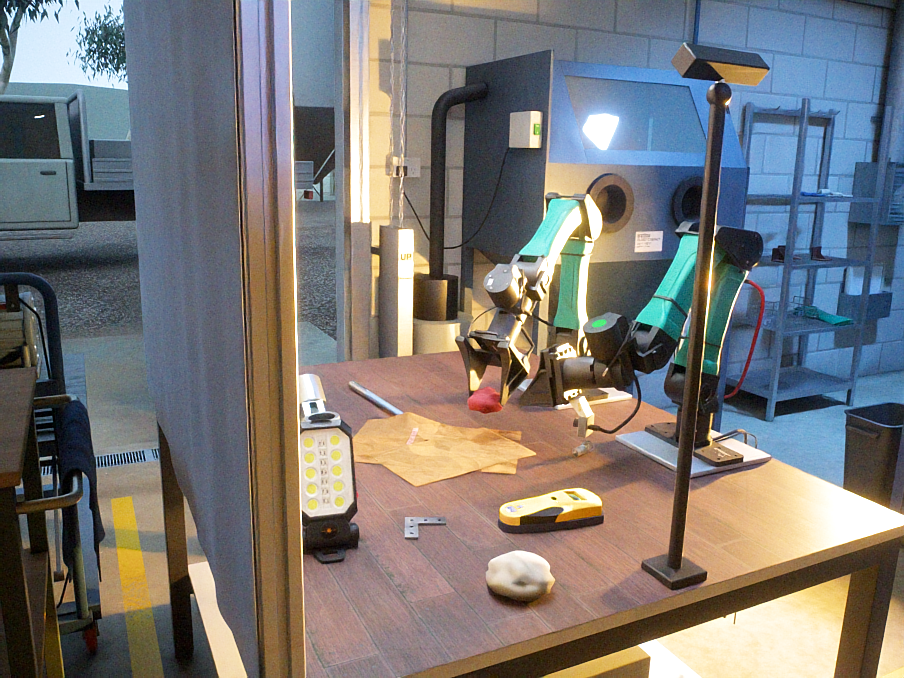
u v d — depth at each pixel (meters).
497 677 0.845
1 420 1.097
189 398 1.001
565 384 1.299
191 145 0.807
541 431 1.493
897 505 2.494
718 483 1.265
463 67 3.059
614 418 1.578
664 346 1.265
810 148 4.017
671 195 2.854
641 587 0.948
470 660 0.810
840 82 4.016
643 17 3.384
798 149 3.483
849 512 1.165
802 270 4.183
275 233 0.630
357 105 2.815
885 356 4.678
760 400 4.101
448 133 3.089
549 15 3.178
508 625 0.865
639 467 1.326
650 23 3.407
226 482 0.793
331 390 1.726
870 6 4.001
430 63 2.995
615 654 1.214
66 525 1.066
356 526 1.030
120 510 2.670
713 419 3.215
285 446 0.666
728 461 1.315
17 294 1.537
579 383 1.285
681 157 2.861
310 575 0.960
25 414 1.125
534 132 2.569
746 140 3.751
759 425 3.703
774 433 3.596
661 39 3.453
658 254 2.886
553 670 0.881
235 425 0.704
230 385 0.722
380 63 2.905
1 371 1.341
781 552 1.040
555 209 1.565
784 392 3.773
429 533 1.076
